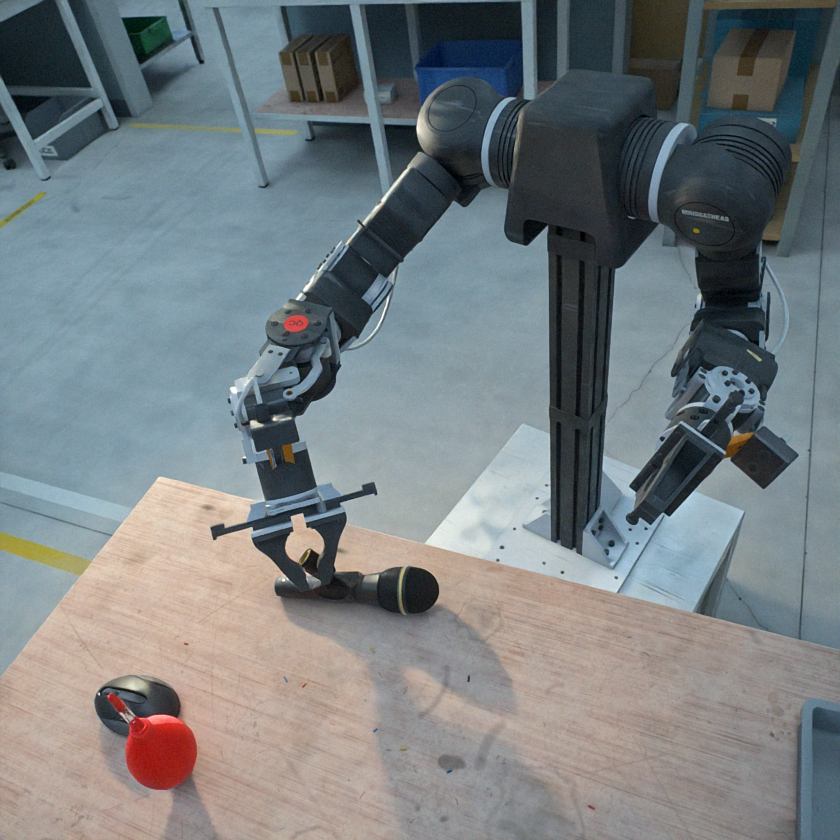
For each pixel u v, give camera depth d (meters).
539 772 0.685
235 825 0.688
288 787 0.705
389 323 2.601
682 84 2.307
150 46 4.424
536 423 2.172
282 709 0.760
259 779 0.714
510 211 0.853
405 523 1.980
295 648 0.807
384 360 2.464
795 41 2.494
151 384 2.539
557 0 2.868
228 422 2.353
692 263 2.612
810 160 2.320
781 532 1.809
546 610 0.799
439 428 2.210
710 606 1.469
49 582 2.000
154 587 0.889
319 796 0.696
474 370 2.370
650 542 1.284
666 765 0.675
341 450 2.201
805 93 2.614
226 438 2.302
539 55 3.201
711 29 2.812
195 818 0.697
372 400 2.335
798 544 1.780
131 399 2.497
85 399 2.530
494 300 2.614
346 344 0.867
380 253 0.910
